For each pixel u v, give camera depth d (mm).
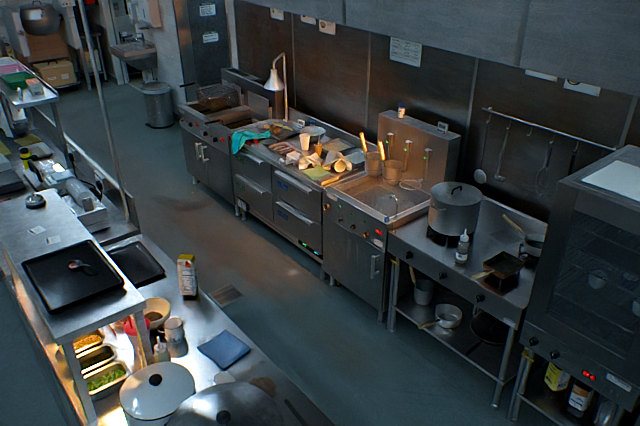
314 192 3690
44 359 2409
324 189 3584
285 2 2747
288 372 3280
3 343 3508
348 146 4126
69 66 7783
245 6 4844
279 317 3704
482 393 3132
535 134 3016
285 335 3553
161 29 6376
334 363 3340
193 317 2432
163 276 2694
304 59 4427
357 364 3331
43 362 2553
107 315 1812
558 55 1738
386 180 3492
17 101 3413
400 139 3566
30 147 4066
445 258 2966
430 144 3373
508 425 2944
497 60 1915
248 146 4206
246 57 5112
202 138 4821
